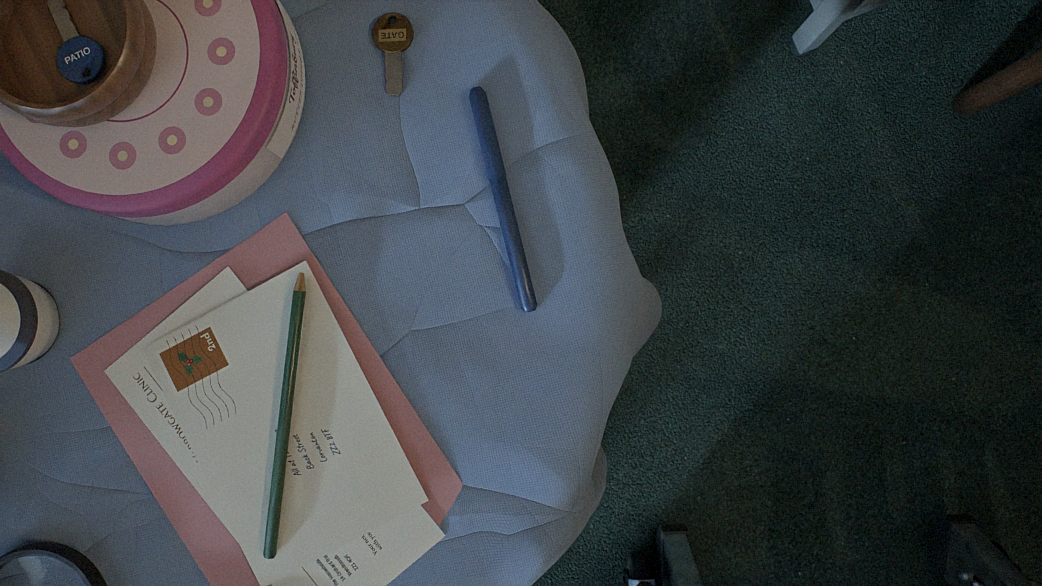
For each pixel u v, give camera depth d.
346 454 0.451
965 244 1.101
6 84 0.394
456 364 0.457
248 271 0.462
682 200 1.113
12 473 0.460
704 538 1.087
